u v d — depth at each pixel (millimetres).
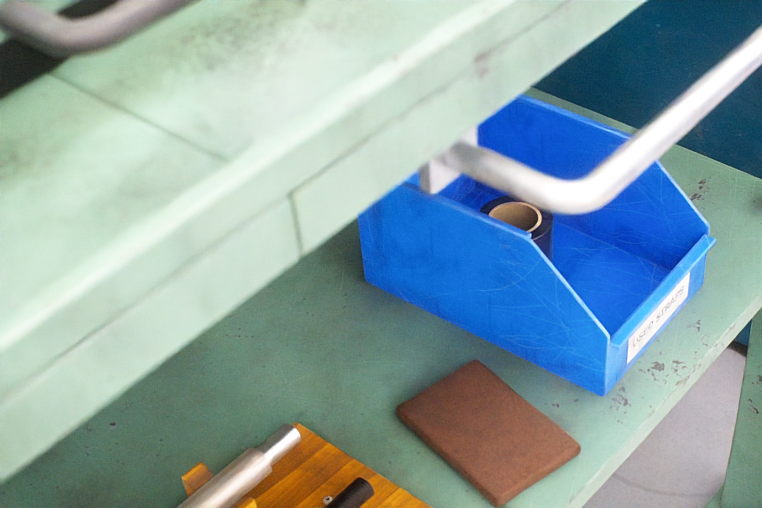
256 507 795
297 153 437
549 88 1481
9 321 374
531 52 526
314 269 1046
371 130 463
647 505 1339
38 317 375
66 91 514
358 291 1020
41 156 478
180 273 417
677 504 1336
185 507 783
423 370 945
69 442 917
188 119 488
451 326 979
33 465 902
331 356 965
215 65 516
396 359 956
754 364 1154
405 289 996
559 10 531
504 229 876
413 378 939
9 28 398
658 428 1423
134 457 901
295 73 506
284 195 441
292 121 444
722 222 1045
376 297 1012
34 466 901
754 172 1329
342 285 1027
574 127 983
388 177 483
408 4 543
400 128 477
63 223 443
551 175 1031
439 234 928
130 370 415
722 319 956
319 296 1019
